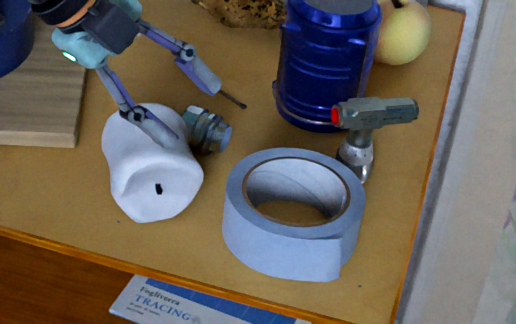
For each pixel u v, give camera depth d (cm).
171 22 105.2
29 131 85.4
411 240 81.3
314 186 82.4
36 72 92.6
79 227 78.9
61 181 83.1
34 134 85.4
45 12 60.2
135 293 101.7
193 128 85.8
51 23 61.0
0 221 78.5
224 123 86.7
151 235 79.0
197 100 94.3
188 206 82.2
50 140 85.9
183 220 80.8
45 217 79.4
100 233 78.6
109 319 99.3
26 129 85.5
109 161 79.5
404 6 98.6
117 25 60.4
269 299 74.6
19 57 92.6
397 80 100.4
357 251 79.7
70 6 60.0
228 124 86.7
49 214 79.7
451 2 118.3
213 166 86.7
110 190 82.8
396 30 97.5
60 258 105.5
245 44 103.1
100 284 103.0
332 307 74.6
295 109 91.3
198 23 105.6
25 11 92.5
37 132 85.4
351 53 86.5
